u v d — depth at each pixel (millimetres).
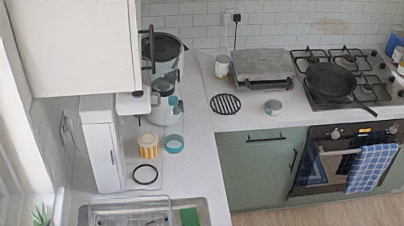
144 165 1677
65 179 1525
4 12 963
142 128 1865
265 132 2017
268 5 2179
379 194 2726
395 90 2122
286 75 2006
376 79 2183
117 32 1075
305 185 2314
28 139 1188
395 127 2045
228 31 2266
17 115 1117
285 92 2079
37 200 1356
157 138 1713
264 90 2058
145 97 1344
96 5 1011
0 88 1044
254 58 2073
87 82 1176
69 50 1092
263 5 2176
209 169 1710
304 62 2255
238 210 2595
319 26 2313
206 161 1740
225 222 1530
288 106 2004
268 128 1947
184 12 2147
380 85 2146
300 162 2253
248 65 2029
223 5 2147
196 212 1523
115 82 1190
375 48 2417
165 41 1718
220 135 1990
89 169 1684
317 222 2579
